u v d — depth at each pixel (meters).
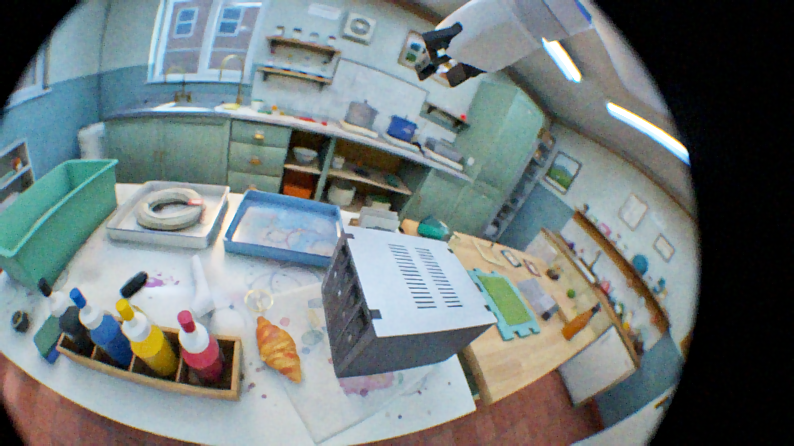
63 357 0.179
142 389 0.231
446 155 2.035
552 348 0.537
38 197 0.250
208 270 0.448
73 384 0.163
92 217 0.370
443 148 1.977
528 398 1.232
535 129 1.602
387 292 0.303
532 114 1.485
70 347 0.187
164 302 0.356
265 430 0.263
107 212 0.434
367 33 1.390
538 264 1.092
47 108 0.553
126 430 0.540
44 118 0.571
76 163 0.355
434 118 2.122
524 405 1.177
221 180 1.768
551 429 0.991
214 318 0.374
